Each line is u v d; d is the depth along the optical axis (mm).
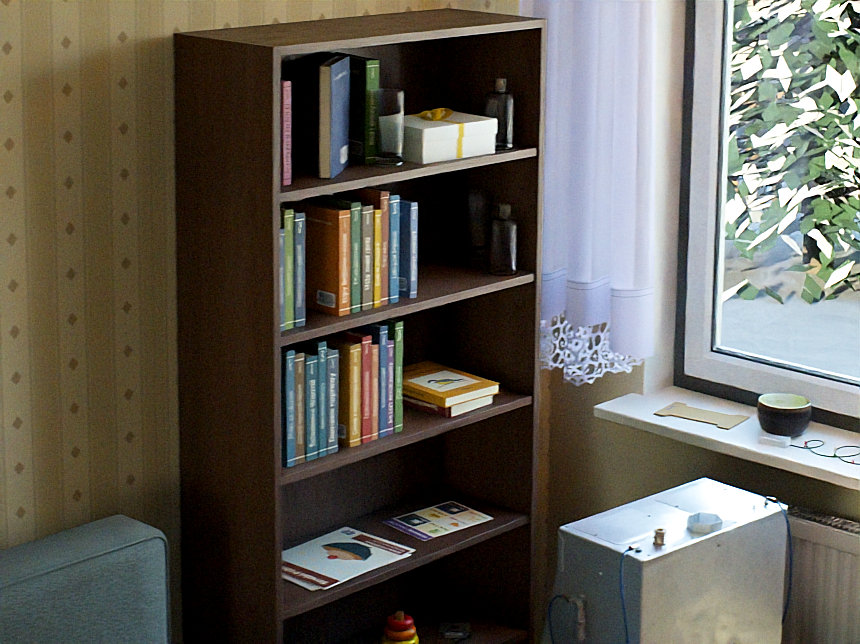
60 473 3671
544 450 4832
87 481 3725
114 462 3771
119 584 3474
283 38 3698
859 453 4216
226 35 3729
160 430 3853
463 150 4048
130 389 3781
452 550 4144
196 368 3822
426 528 4236
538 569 4873
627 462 4678
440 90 4339
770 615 3955
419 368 4302
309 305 3897
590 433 4747
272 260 3629
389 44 4195
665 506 3928
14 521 3600
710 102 4518
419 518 4296
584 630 3750
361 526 4241
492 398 4264
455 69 4335
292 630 4183
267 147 3602
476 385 4183
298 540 4148
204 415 3823
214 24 3834
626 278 4295
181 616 3956
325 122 3762
